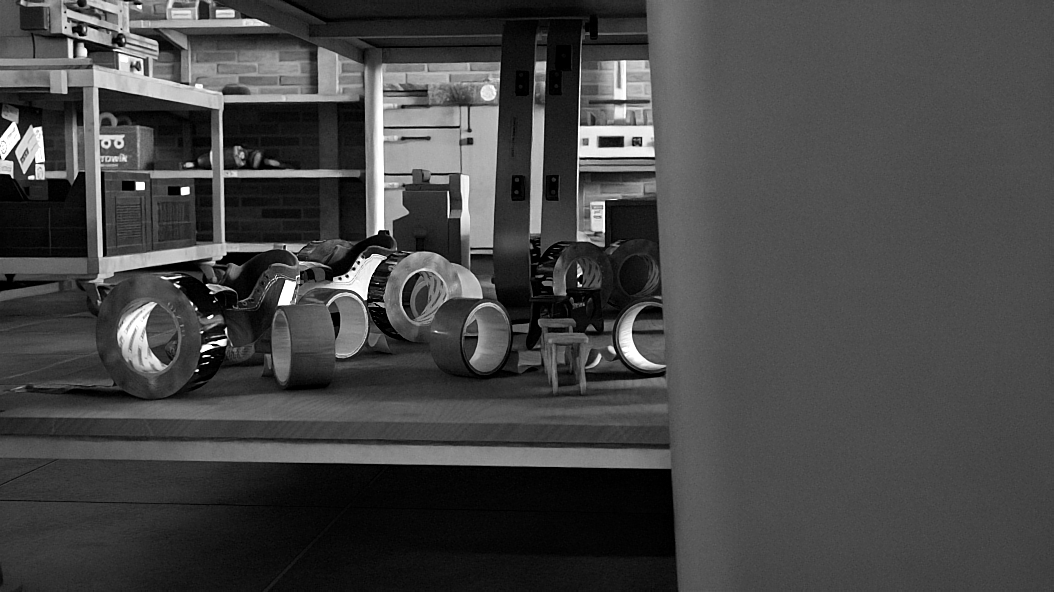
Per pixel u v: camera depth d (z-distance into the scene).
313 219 6.908
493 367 1.552
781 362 0.847
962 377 0.841
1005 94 0.816
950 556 0.857
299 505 1.690
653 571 1.392
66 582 1.359
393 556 1.453
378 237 2.249
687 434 0.874
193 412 1.314
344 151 6.861
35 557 1.452
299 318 1.439
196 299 1.383
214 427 1.274
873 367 0.843
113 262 4.244
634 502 1.700
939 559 0.857
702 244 0.843
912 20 0.813
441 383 1.506
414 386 1.484
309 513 1.647
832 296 0.839
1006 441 0.844
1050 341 0.834
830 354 0.844
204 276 5.281
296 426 1.266
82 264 4.142
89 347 3.412
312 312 1.451
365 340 1.731
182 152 6.946
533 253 2.623
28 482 1.828
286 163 6.897
